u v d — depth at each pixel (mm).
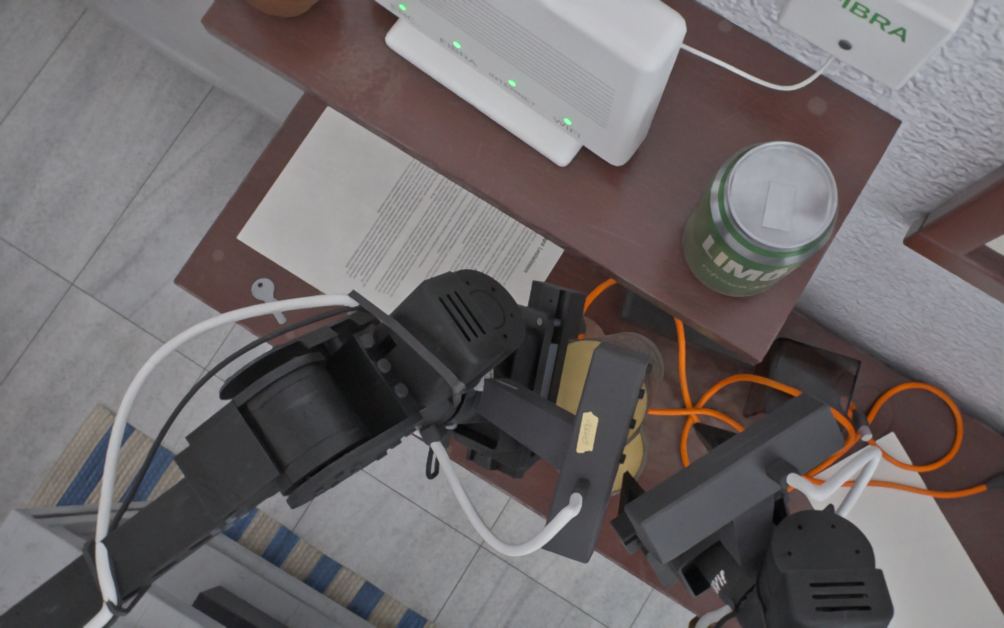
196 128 1885
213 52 1564
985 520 990
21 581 1134
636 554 983
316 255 1029
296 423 515
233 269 1026
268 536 1754
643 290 598
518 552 562
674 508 526
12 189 1863
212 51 1562
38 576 1135
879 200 732
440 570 1757
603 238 602
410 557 1760
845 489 992
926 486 995
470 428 686
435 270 1027
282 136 1049
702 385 1010
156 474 1770
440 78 608
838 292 953
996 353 867
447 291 540
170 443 1790
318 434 516
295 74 618
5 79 1898
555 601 1750
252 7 625
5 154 1874
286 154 1046
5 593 1131
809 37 552
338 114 1053
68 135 1881
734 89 618
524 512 1774
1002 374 903
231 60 1542
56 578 549
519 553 561
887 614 516
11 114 1887
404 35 610
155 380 1808
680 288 598
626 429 550
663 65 459
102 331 1821
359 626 1597
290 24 623
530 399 595
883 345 1017
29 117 1886
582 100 530
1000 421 1023
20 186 1864
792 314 1022
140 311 1828
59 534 1153
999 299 713
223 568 1599
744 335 593
